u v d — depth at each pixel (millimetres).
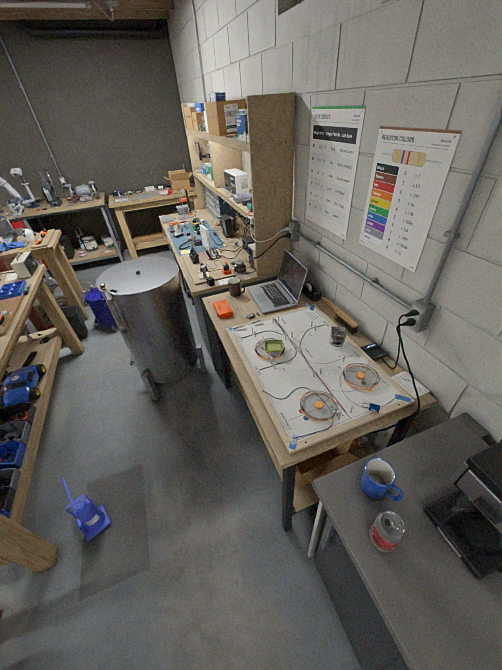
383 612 657
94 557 1521
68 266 3176
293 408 1125
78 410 2281
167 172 4422
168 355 2049
